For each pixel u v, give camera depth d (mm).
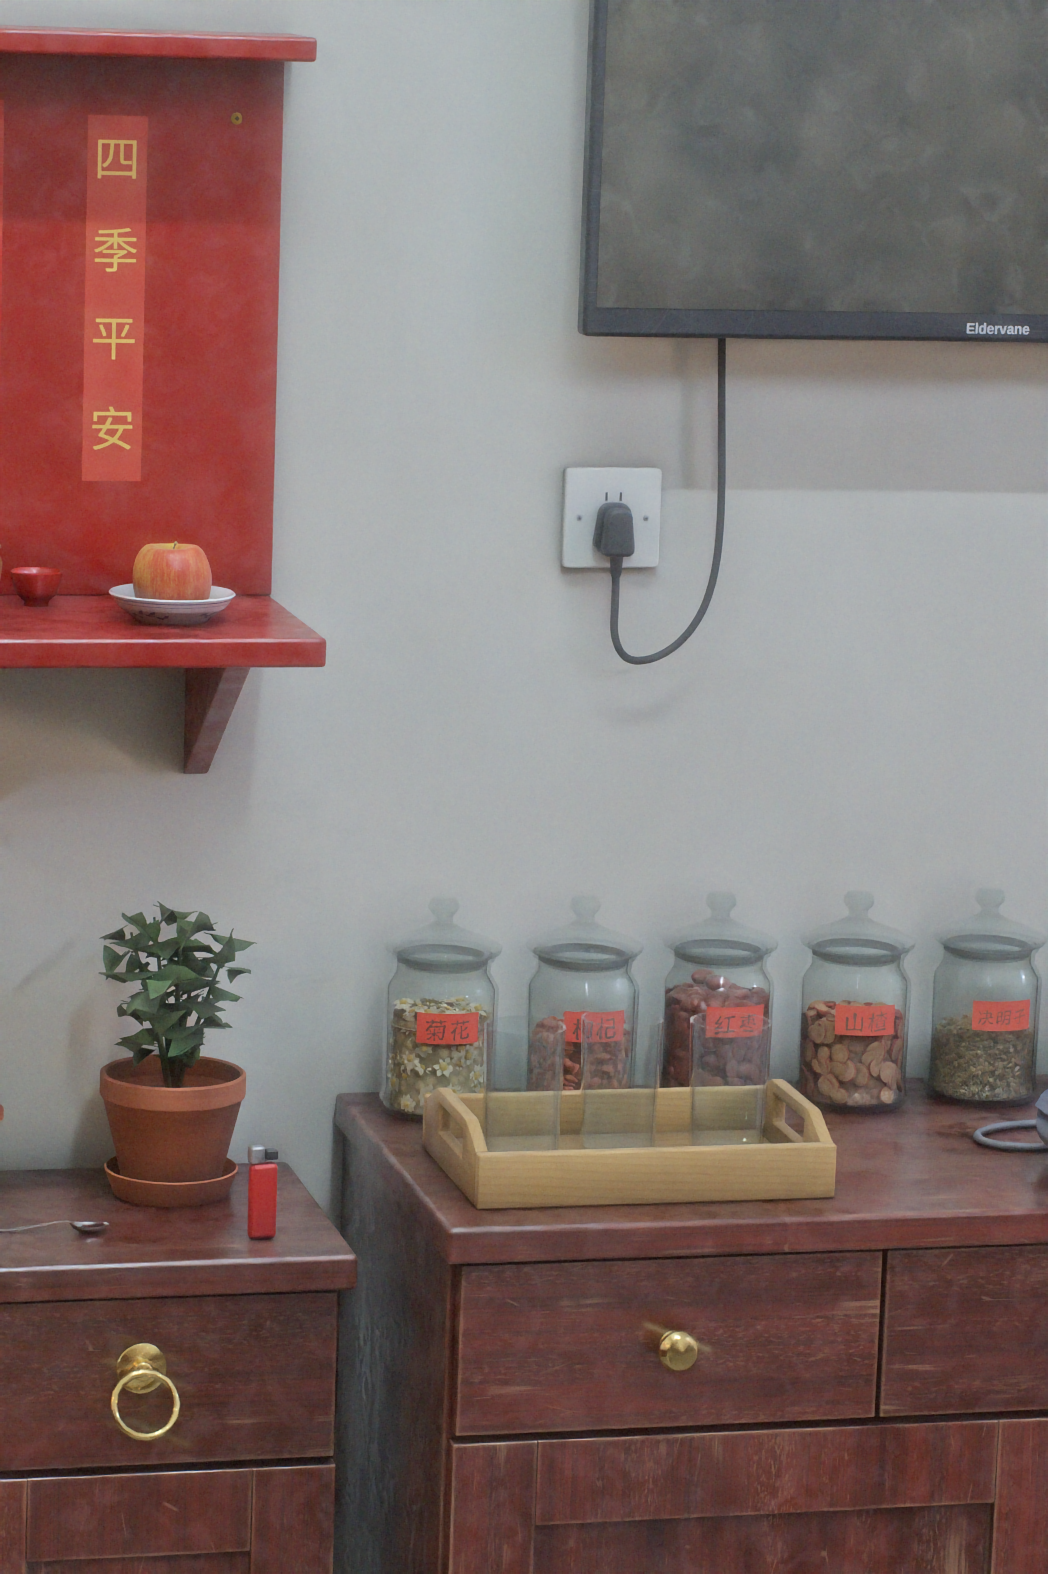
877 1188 3881
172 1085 3998
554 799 4135
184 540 3995
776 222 4007
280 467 4020
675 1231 3762
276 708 4059
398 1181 3889
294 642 3792
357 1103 4096
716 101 3974
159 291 3951
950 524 4178
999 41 4025
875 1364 3838
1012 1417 3883
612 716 4134
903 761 4208
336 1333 3871
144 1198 3971
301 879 4092
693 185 3983
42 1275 3789
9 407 3938
